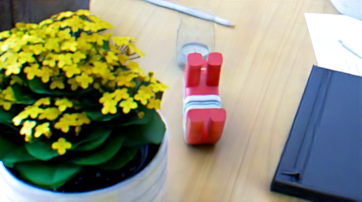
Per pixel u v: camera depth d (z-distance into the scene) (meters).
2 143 0.517
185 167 0.730
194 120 0.699
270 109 0.840
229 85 0.871
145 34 0.946
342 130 0.796
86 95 0.549
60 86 0.514
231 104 0.837
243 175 0.732
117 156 0.542
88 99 0.535
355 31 1.038
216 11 1.030
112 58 0.536
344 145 0.773
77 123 0.505
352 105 0.841
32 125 0.494
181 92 0.843
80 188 0.577
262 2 1.076
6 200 0.547
